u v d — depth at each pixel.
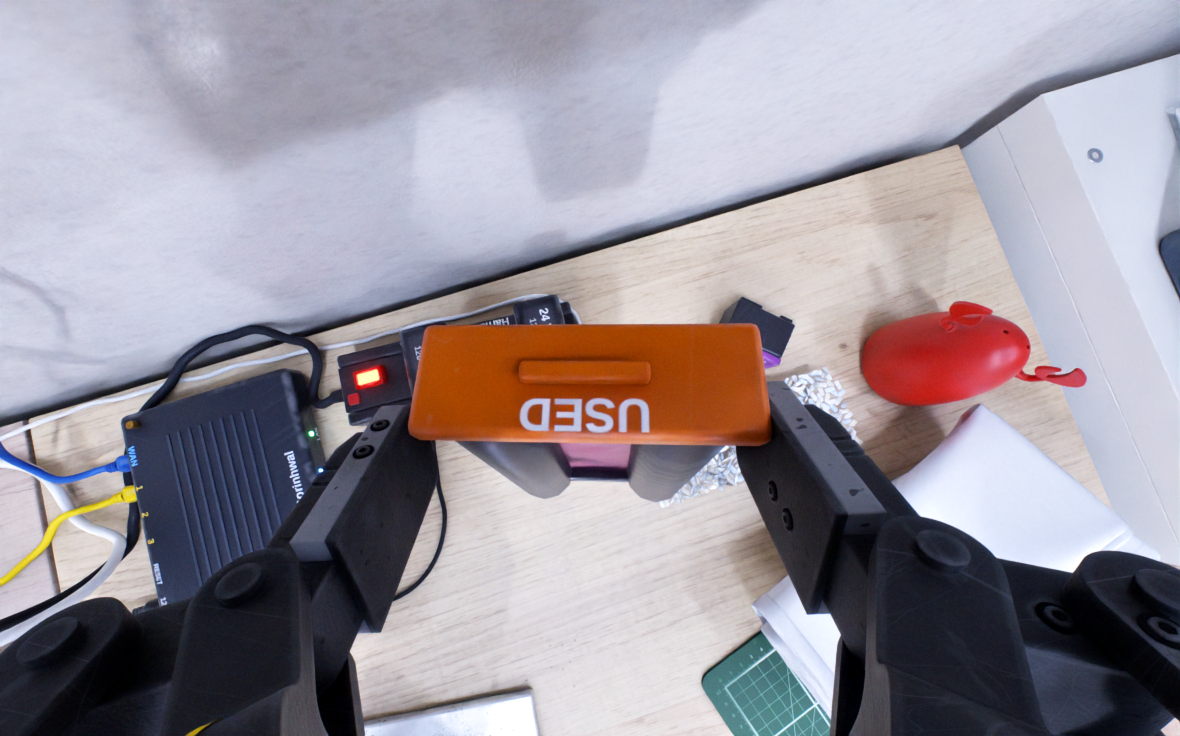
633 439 0.081
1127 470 0.376
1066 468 0.374
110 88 0.149
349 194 0.241
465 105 0.204
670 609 0.357
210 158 0.190
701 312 0.384
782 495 0.077
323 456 0.357
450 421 0.083
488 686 0.349
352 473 0.075
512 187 0.284
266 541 0.330
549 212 0.333
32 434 0.364
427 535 0.361
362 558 0.069
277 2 0.139
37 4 0.122
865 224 0.395
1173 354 0.335
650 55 0.209
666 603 0.358
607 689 0.350
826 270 0.390
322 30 0.152
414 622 0.353
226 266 0.272
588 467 0.172
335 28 0.153
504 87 0.201
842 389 0.365
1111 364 0.365
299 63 0.161
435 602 0.355
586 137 0.256
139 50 0.141
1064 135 0.352
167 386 0.361
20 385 0.345
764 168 0.373
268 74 0.161
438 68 0.181
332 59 0.163
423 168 0.239
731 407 0.080
